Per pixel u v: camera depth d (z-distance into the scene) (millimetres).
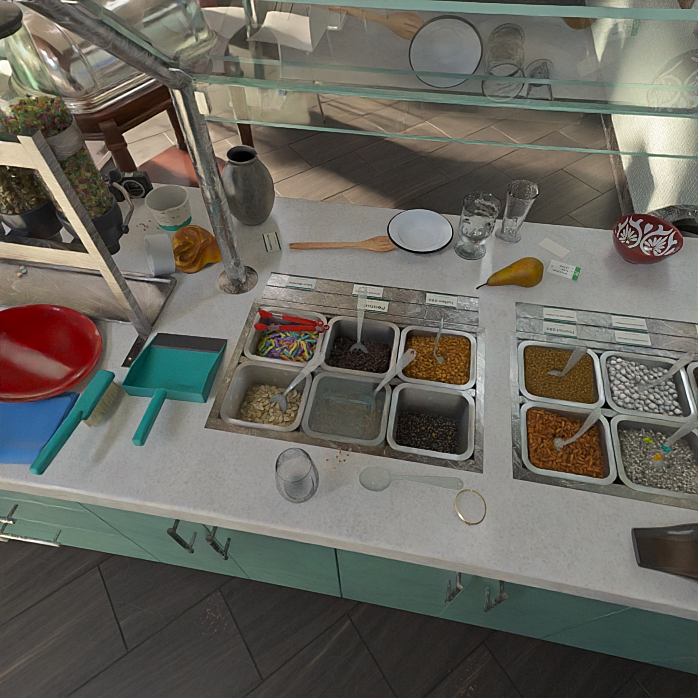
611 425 999
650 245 1283
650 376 1082
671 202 2239
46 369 1071
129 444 985
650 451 976
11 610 1603
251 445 980
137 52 693
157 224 1386
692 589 822
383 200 2834
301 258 1299
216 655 1518
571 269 1261
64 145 837
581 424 1019
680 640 1109
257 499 915
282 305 1198
